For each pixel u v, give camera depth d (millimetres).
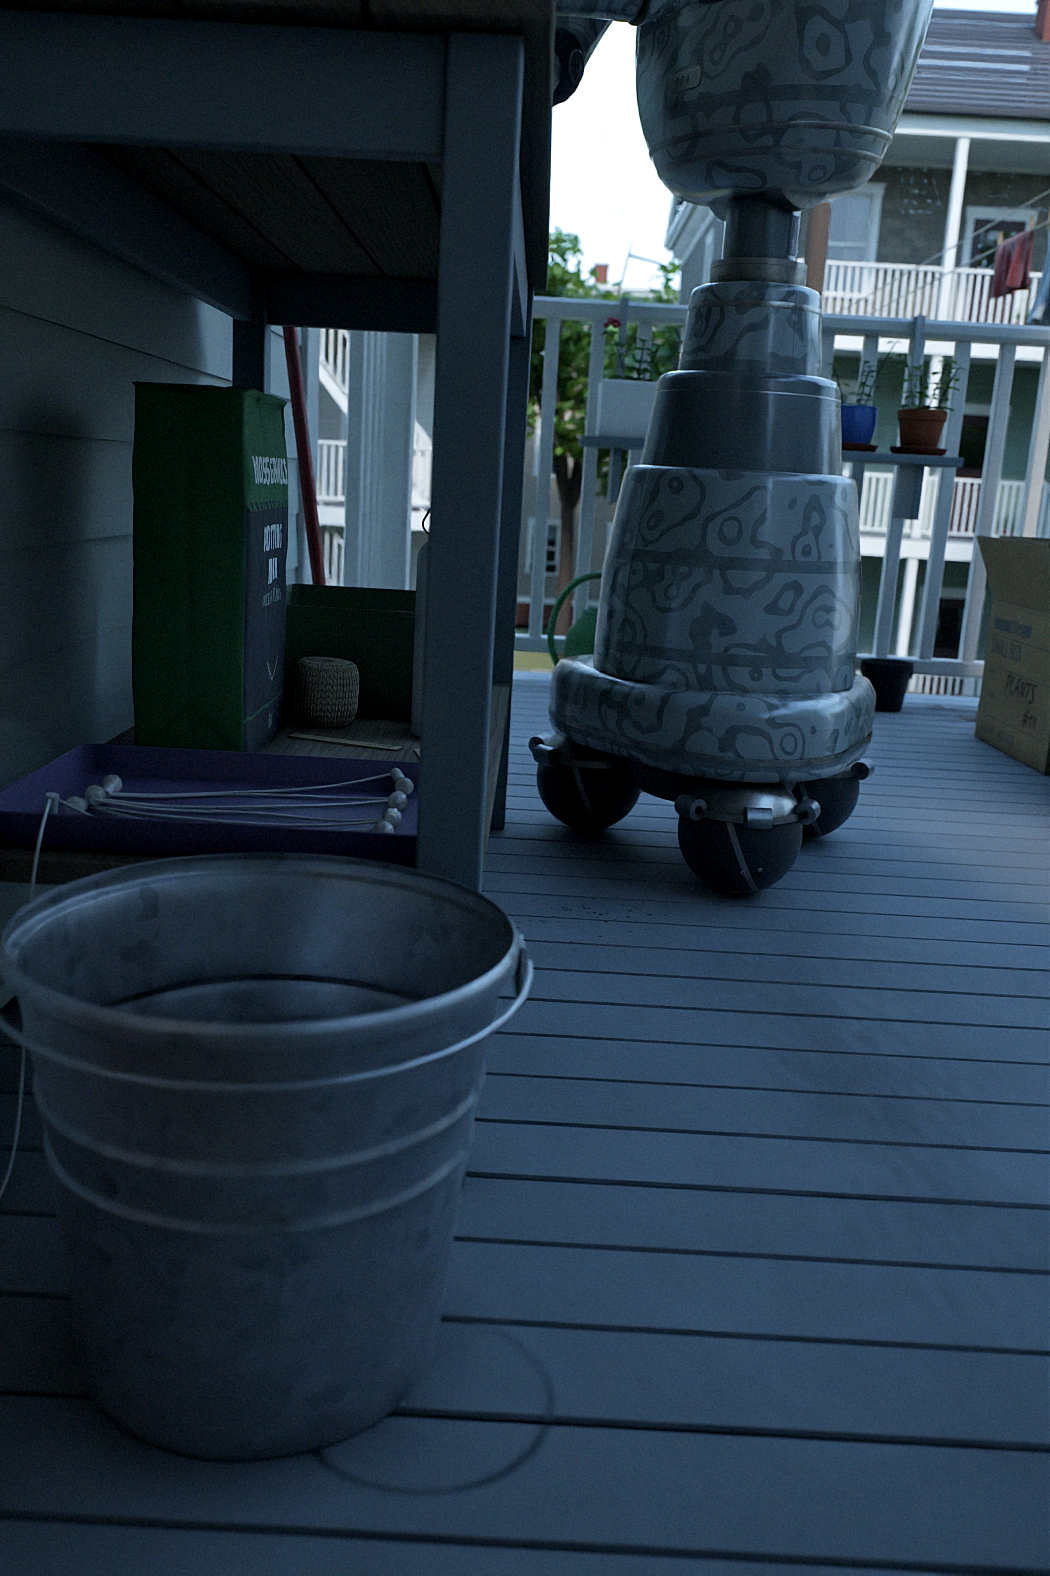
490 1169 981
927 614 3369
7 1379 729
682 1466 694
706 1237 908
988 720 2876
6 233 1145
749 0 1513
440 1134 675
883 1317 830
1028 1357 799
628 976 1385
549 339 3228
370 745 1391
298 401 1992
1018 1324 831
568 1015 1274
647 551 1678
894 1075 1183
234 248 1620
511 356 1789
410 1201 672
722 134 1558
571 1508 661
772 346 1644
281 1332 655
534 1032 1229
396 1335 700
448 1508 656
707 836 1623
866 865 1861
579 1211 931
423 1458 689
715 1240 905
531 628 3388
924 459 3052
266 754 1193
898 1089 1155
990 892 1764
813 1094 1135
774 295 1636
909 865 1874
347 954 852
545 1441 706
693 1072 1165
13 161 974
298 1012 859
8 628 1195
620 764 1875
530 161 1093
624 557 1714
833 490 1656
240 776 1194
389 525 3281
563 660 1879
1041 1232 939
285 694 1550
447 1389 742
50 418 1264
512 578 1856
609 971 1396
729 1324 814
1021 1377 781
